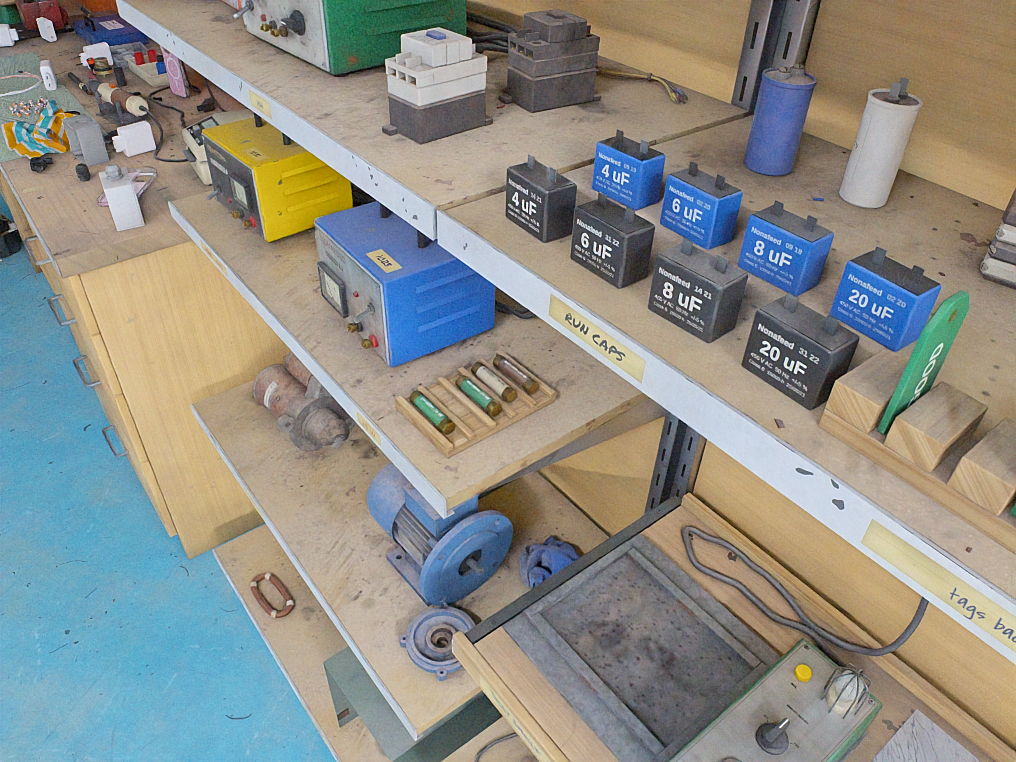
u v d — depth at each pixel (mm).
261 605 1567
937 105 605
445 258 856
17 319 2651
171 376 1580
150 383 1556
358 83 753
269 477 1312
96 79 2011
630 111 713
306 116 679
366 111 692
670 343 425
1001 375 412
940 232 543
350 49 740
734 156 637
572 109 712
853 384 354
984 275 492
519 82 698
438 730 1163
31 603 1761
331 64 737
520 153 626
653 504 1105
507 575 1170
